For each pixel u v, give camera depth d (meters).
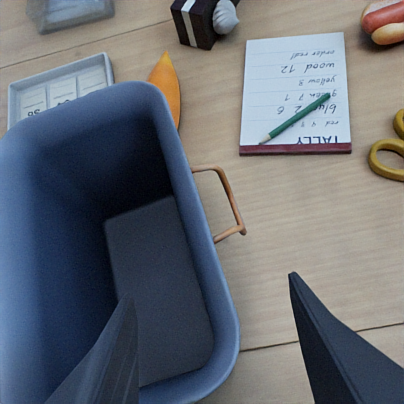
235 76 0.449
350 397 0.095
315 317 0.120
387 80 0.406
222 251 0.367
